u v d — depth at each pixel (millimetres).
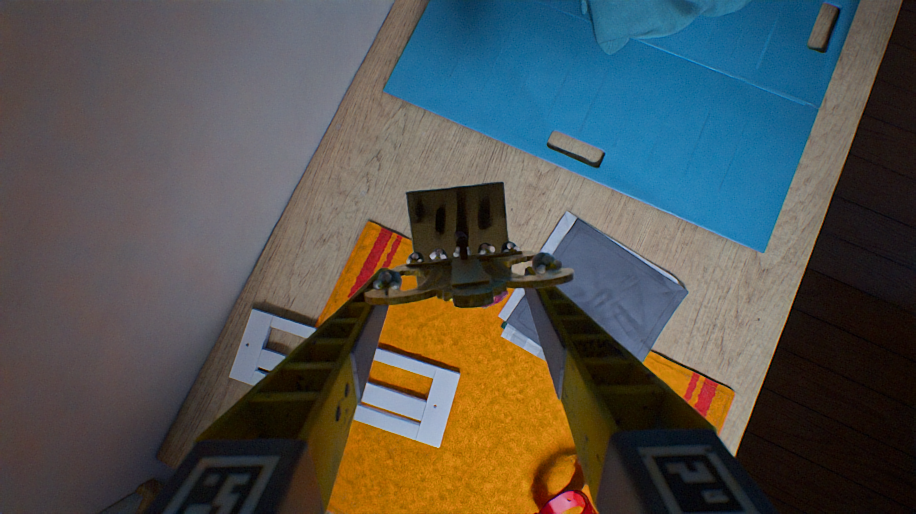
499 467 468
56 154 260
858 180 1234
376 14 542
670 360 477
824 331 1181
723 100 505
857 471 1126
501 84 525
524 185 516
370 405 486
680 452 68
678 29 470
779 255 486
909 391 1146
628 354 97
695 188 492
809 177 497
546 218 509
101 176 294
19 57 222
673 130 503
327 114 537
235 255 483
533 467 466
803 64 505
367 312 120
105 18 253
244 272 515
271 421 84
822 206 491
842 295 1192
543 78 523
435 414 472
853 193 1230
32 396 315
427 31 541
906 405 1145
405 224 518
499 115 519
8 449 315
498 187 229
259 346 495
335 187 530
